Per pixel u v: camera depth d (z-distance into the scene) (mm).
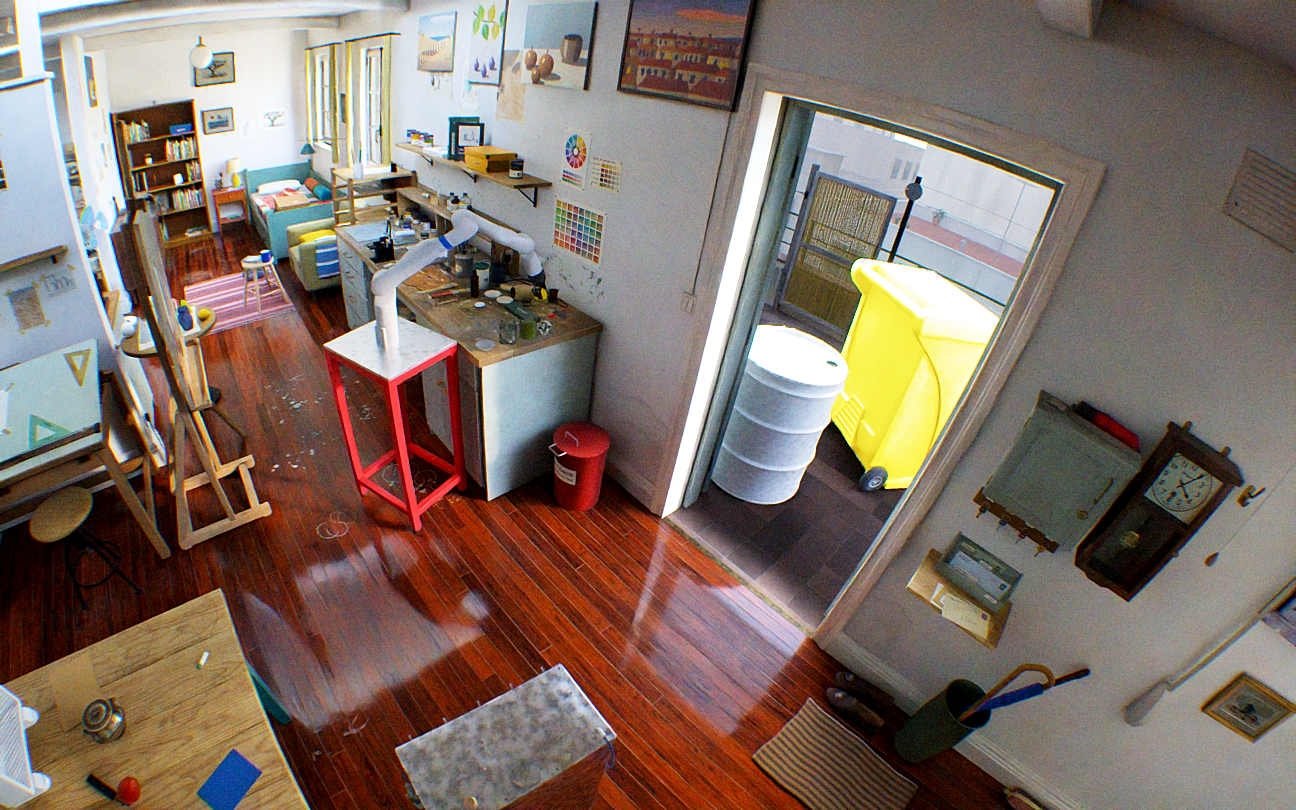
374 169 3621
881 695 2010
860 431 3234
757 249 2012
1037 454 1220
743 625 2297
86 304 1712
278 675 1673
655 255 2213
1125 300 1039
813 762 1765
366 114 4265
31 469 1266
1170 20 690
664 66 1783
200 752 842
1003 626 1431
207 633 1089
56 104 3182
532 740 1028
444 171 3320
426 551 2349
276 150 5570
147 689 904
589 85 2122
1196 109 738
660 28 1723
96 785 661
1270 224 694
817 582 2563
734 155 1736
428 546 2376
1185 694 1076
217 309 3865
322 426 2919
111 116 3730
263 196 5460
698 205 1960
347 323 3972
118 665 917
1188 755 1067
